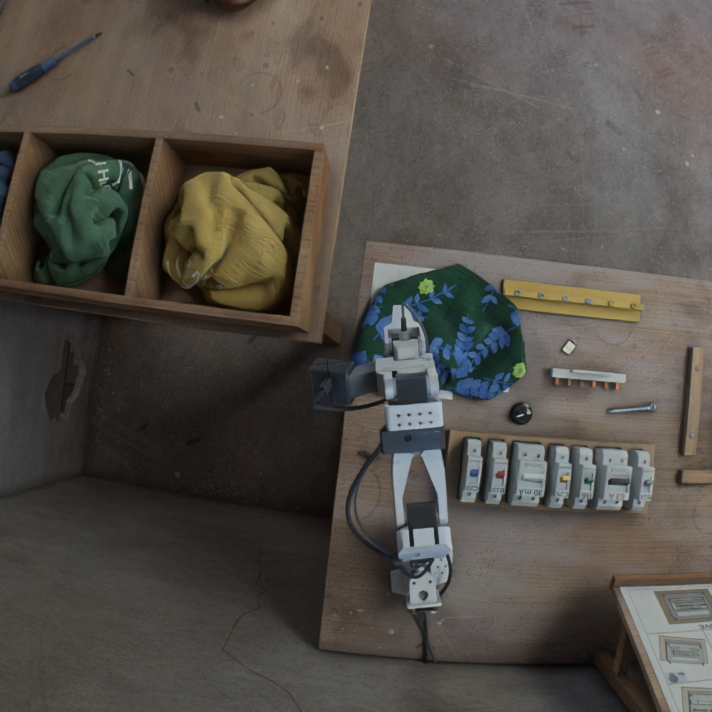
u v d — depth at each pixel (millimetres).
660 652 585
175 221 791
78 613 726
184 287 822
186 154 880
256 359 1680
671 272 1730
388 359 632
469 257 853
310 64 966
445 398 821
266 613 878
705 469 804
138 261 791
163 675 613
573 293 840
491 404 820
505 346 821
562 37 1855
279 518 1517
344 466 805
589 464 745
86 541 1046
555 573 780
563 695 666
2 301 1178
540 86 1823
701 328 839
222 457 1632
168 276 897
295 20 981
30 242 868
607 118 1809
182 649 696
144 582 911
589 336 836
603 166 1782
